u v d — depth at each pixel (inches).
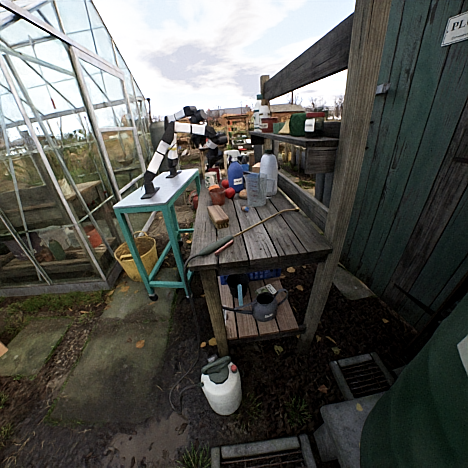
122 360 42.37
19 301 60.90
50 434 29.61
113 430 30.45
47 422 31.21
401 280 42.92
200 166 244.33
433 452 9.05
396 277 44.18
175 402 34.52
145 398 35.18
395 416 13.54
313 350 41.30
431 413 9.85
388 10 12.94
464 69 24.55
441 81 27.68
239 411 32.58
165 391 36.31
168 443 28.87
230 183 45.13
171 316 53.45
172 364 41.35
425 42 28.13
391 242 44.19
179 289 62.77
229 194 42.03
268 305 35.99
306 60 24.59
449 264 32.32
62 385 37.23
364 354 37.80
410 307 41.38
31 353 43.84
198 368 40.33
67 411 32.94
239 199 42.45
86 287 62.97
